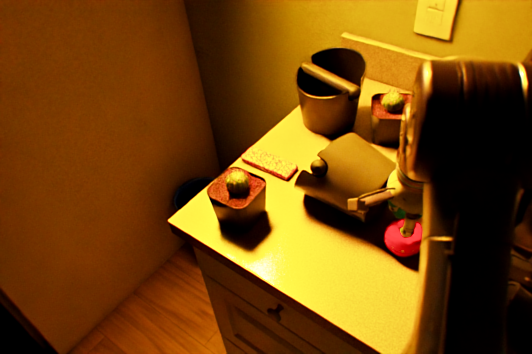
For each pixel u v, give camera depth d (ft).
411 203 2.147
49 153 4.380
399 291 2.563
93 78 4.426
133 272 6.036
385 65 3.784
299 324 2.973
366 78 3.979
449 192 1.036
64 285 5.194
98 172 4.922
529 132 0.966
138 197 5.545
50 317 5.224
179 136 5.677
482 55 3.326
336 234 2.862
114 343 5.710
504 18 3.088
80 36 4.156
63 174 4.594
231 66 5.083
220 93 5.511
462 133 0.994
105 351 5.649
